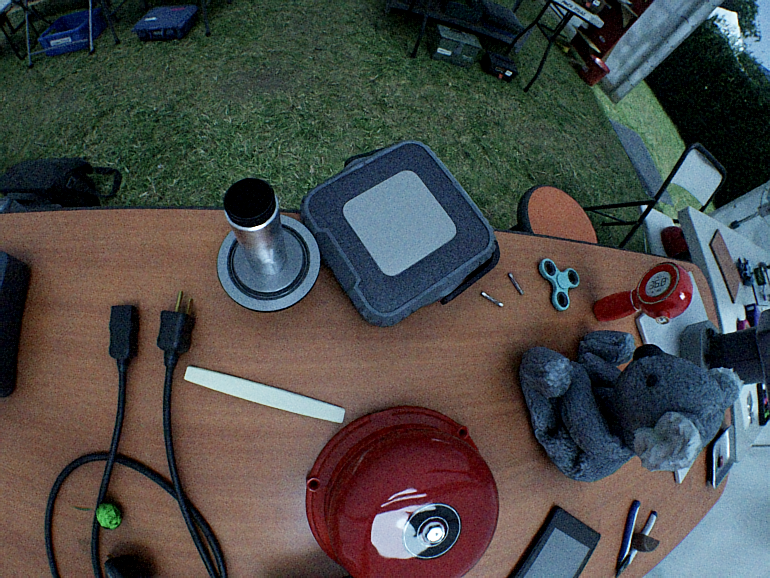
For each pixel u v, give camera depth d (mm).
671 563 275
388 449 205
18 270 185
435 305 316
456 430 269
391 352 288
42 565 113
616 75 2267
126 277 241
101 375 208
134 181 974
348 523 173
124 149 999
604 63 2205
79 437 182
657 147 2421
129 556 154
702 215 652
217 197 1048
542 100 1896
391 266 258
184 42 1271
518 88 1854
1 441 144
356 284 252
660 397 179
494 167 1470
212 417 228
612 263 421
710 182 886
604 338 313
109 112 1027
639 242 1679
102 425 194
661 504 308
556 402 286
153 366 226
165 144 1056
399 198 271
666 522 300
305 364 265
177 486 189
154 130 1062
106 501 171
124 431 200
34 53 899
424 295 254
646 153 2239
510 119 1671
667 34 1580
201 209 284
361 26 1655
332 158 1231
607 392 268
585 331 361
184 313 225
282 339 266
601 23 1211
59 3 1156
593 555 260
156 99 1112
